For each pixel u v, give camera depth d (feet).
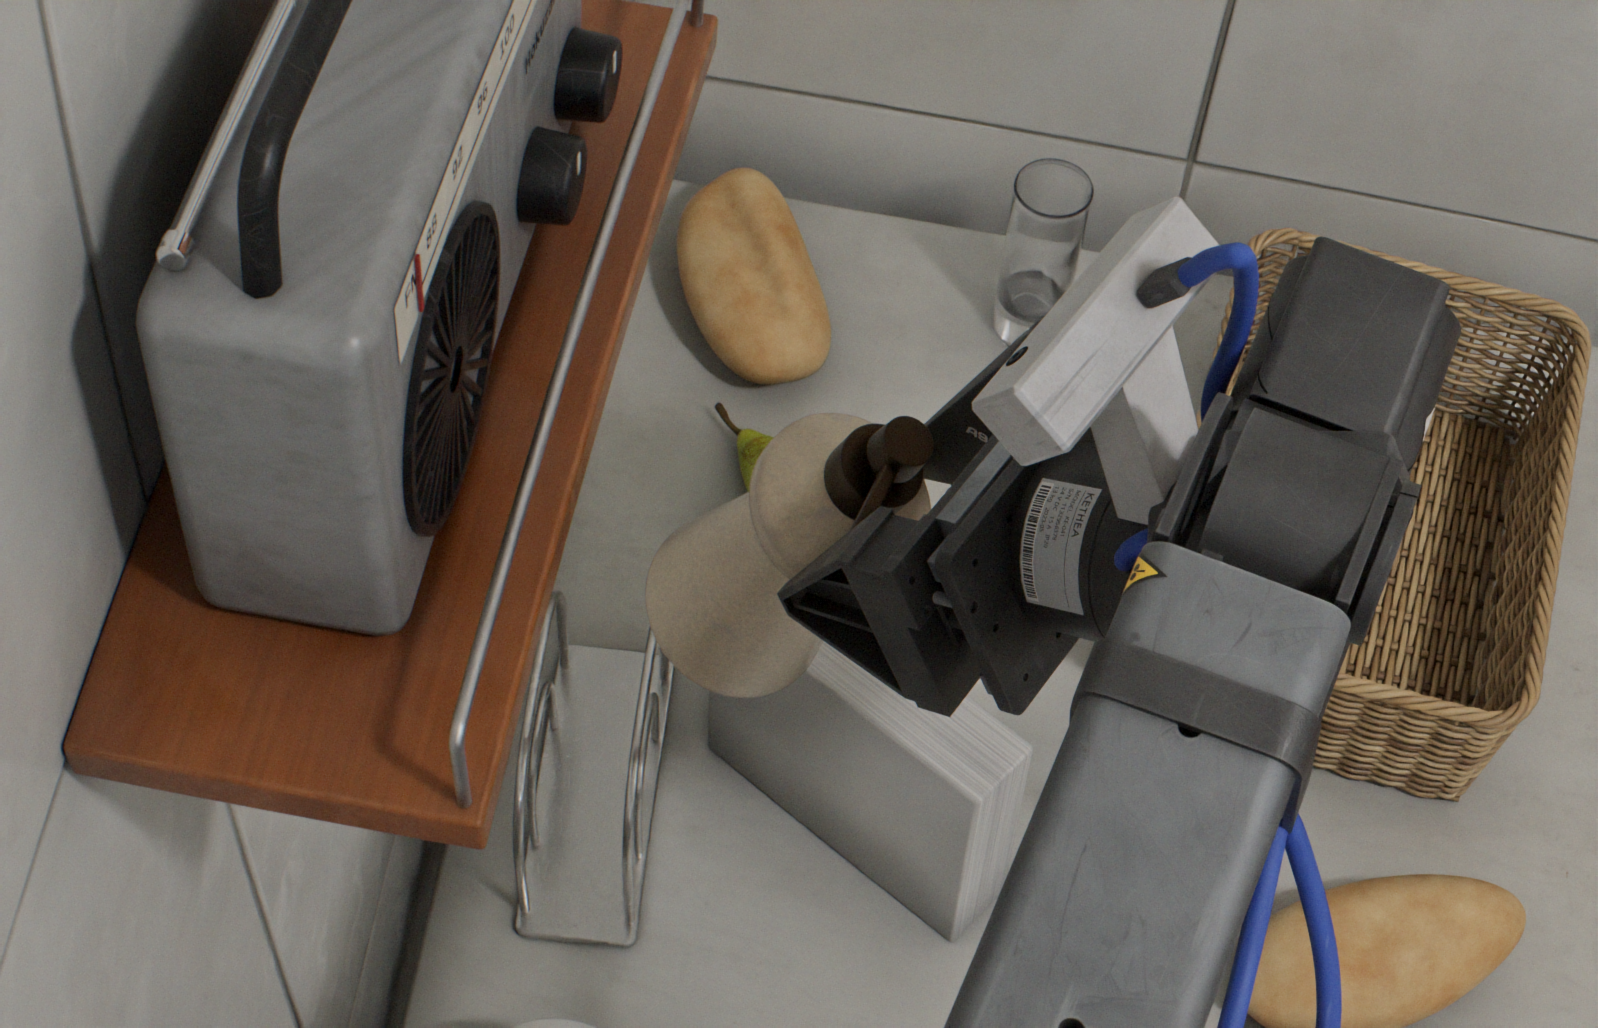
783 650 3.154
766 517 2.929
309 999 3.016
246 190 1.710
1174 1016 2.134
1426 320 2.654
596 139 2.432
